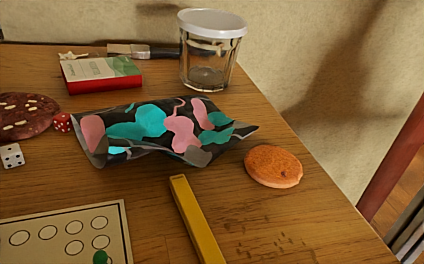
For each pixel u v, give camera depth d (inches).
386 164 41.54
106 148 11.85
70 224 9.80
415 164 65.46
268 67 27.22
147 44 23.08
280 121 16.32
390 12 27.37
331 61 28.75
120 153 10.71
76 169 11.79
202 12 17.50
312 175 13.21
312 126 33.23
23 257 8.81
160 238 9.87
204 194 11.57
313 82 29.65
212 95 17.63
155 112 13.95
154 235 9.93
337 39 27.50
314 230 10.90
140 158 12.70
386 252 10.57
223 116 15.81
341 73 29.95
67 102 15.24
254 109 16.97
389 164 41.74
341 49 28.26
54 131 13.39
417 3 27.61
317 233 10.81
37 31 20.64
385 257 10.41
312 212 11.55
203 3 22.45
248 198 11.69
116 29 21.87
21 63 17.72
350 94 31.95
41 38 20.95
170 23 22.64
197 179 12.15
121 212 10.38
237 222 10.74
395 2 26.91
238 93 18.21
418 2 27.57
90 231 9.68
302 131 33.26
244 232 10.45
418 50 30.92
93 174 11.69
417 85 33.90
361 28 27.52
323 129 33.99
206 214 10.85
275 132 15.44
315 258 9.99
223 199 11.49
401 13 27.76
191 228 9.77
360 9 26.36
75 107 14.99
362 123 35.17
